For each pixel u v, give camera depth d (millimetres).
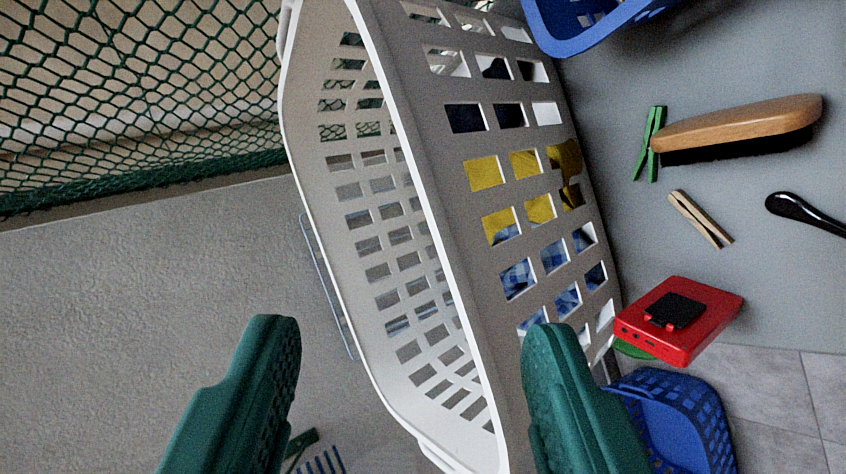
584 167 431
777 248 314
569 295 474
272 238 976
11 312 724
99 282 794
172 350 847
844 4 242
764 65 284
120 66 499
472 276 303
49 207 872
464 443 442
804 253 300
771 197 302
